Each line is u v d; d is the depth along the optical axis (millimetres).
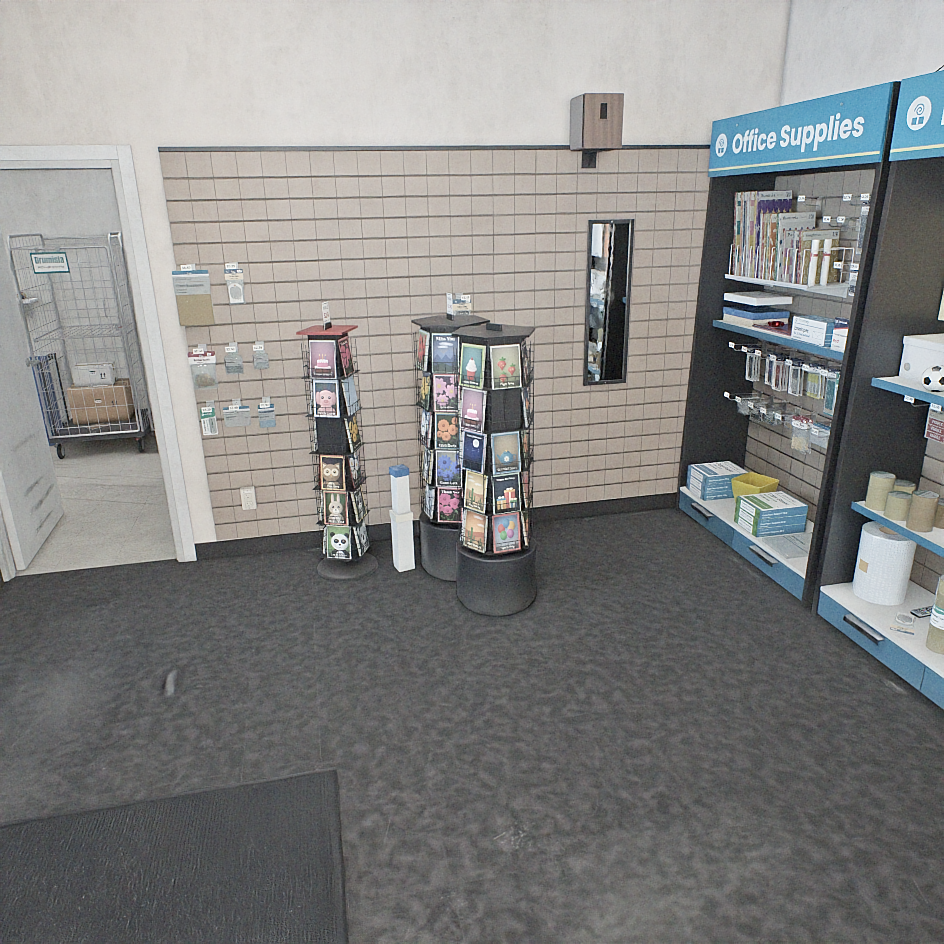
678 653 3130
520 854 2172
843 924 1940
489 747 2607
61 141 3314
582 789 2409
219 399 3809
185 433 3846
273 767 2535
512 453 3224
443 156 3669
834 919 1954
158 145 3402
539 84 3678
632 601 3550
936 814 2281
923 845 2172
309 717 2783
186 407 3805
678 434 4471
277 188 3550
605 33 3669
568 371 4183
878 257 2866
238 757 2585
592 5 3615
